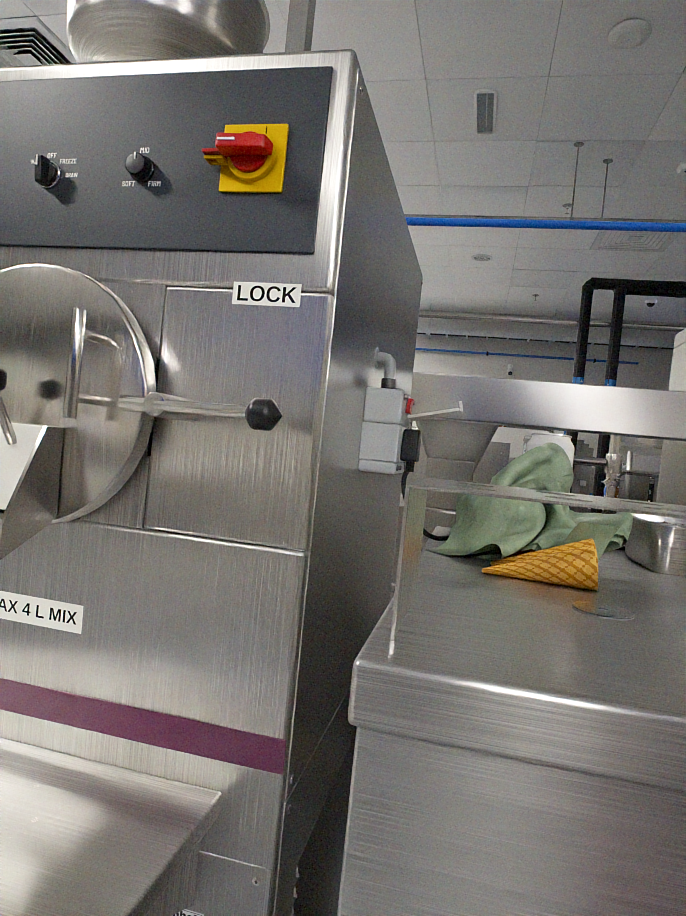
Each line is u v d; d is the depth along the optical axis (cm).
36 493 56.0
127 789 57.7
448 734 32.7
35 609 63.7
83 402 55.6
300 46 168.4
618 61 270.6
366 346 74.8
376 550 101.0
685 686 34.6
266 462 58.1
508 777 34.0
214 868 59.2
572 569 59.3
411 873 35.2
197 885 59.6
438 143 360.1
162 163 59.9
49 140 62.8
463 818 34.6
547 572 60.3
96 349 58.3
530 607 50.3
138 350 57.5
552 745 31.5
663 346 687.7
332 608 71.3
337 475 66.5
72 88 62.2
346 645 82.9
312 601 61.4
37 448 55.6
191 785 59.5
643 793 32.5
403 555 38.1
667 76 277.2
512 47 269.1
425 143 361.7
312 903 77.5
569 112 314.3
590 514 80.0
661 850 32.3
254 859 58.5
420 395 160.5
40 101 63.0
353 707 33.8
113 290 61.6
